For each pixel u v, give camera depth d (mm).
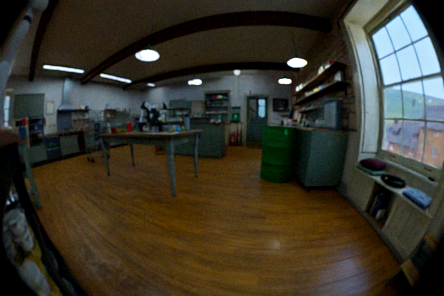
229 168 2801
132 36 1984
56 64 1486
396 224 334
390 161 764
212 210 1386
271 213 1289
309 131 1623
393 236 308
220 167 2863
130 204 1323
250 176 2360
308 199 1461
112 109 4793
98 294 235
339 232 785
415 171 345
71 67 2080
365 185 936
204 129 3624
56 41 817
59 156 2382
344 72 1332
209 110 5694
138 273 527
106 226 869
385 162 824
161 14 1545
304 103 3437
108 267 475
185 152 3862
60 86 2296
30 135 1241
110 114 4927
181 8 1484
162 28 1979
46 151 1858
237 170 2679
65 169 1891
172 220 1171
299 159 2018
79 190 1307
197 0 1331
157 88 6290
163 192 1716
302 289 410
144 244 806
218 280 577
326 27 1290
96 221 879
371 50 781
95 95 3979
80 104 3354
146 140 1617
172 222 1141
